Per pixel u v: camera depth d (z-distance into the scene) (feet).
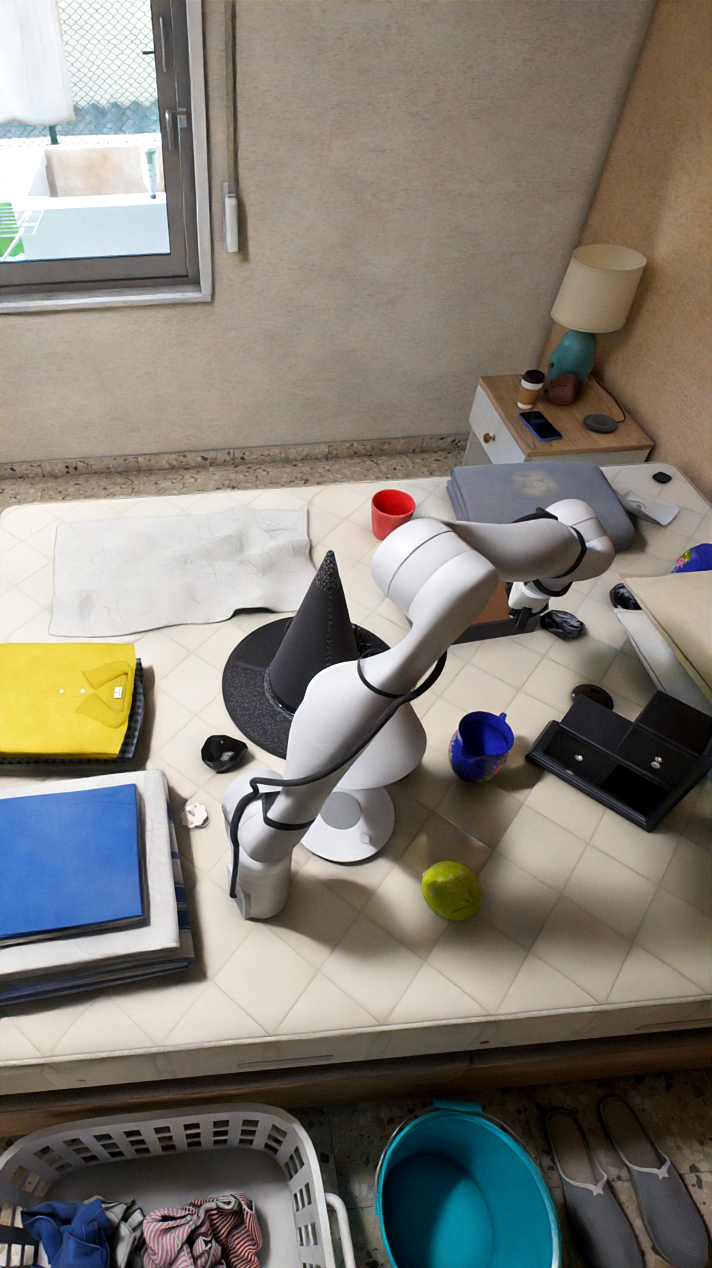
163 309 8.044
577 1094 4.690
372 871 3.845
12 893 3.327
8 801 3.659
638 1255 4.048
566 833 3.968
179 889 3.598
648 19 6.429
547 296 8.284
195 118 6.625
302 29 6.288
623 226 7.032
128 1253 3.947
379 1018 3.376
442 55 6.506
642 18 6.421
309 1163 3.827
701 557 4.902
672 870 3.810
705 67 5.823
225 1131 4.598
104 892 3.322
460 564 2.117
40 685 4.331
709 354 6.008
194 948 3.594
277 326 8.298
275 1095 4.171
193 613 5.172
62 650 4.529
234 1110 3.962
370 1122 4.613
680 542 5.598
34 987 3.300
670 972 3.464
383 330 8.437
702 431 6.154
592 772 4.073
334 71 6.532
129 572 5.492
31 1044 3.329
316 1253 3.730
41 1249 4.213
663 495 6.007
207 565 5.518
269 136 6.873
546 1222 3.658
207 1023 3.367
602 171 7.309
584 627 4.887
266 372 8.723
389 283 8.025
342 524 5.848
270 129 6.830
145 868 3.509
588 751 4.002
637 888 3.748
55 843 3.493
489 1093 4.706
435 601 2.125
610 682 4.678
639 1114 4.608
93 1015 3.395
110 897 3.305
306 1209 3.945
